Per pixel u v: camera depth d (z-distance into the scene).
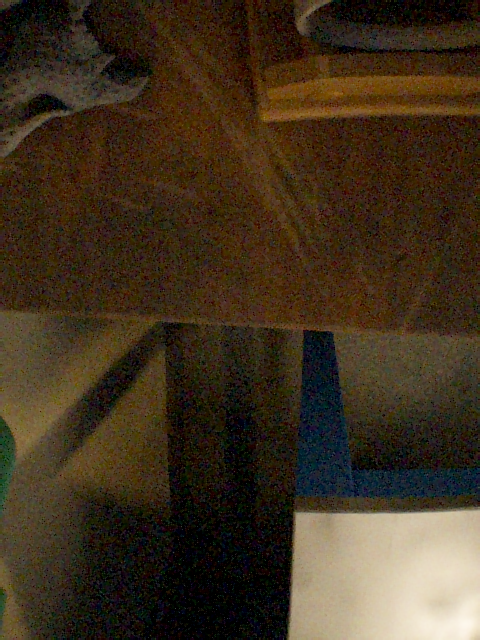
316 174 0.177
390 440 1.170
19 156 0.188
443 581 0.294
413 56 0.125
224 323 0.197
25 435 0.510
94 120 0.181
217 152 0.179
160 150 0.182
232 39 0.168
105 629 0.734
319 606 0.309
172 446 1.129
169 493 1.164
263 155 0.178
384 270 0.183
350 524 0.288
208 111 0.176
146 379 0.951
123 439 0.831
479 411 1.125
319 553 0.296
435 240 0.178
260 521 1.273
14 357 0.486
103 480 0.742
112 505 0.782
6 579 0.455
